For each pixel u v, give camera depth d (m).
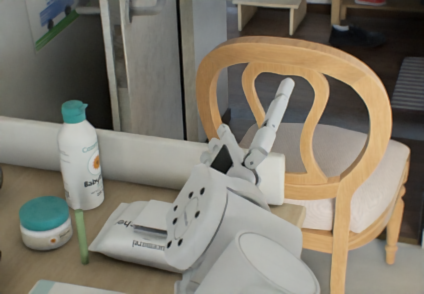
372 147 1.793
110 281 1.019
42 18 1.774
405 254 2.521
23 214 1.077
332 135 2.227
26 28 1.717
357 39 4.092
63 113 1.105
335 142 2.190
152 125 1.927
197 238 0.610
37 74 1.786
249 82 1.770
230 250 0.567
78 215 1.011
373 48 4.069
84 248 1.039
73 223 1.140
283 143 2.200
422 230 2.543
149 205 1.073
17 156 1.280
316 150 2.153
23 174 1.270
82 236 1.029
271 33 4.317
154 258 1.022
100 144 1.211
